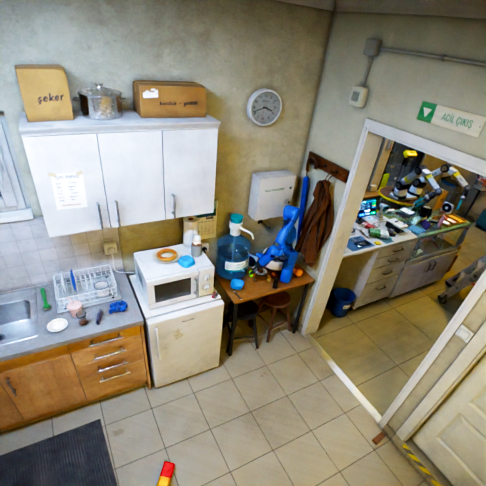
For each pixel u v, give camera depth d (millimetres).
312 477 2207
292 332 3300
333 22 2126
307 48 2170
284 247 2643
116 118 1696
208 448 2305
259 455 2299
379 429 2538
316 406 2658
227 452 2295
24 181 1852
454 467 2078
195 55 1887
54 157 1579
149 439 2313
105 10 1574
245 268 2731
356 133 2175
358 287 3428
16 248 2036
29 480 2004
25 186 1869
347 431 2504
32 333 1914
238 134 2309
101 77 1736
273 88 2228
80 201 1761
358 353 3161
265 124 2309
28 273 2167
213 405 2581
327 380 2875
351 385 2850
